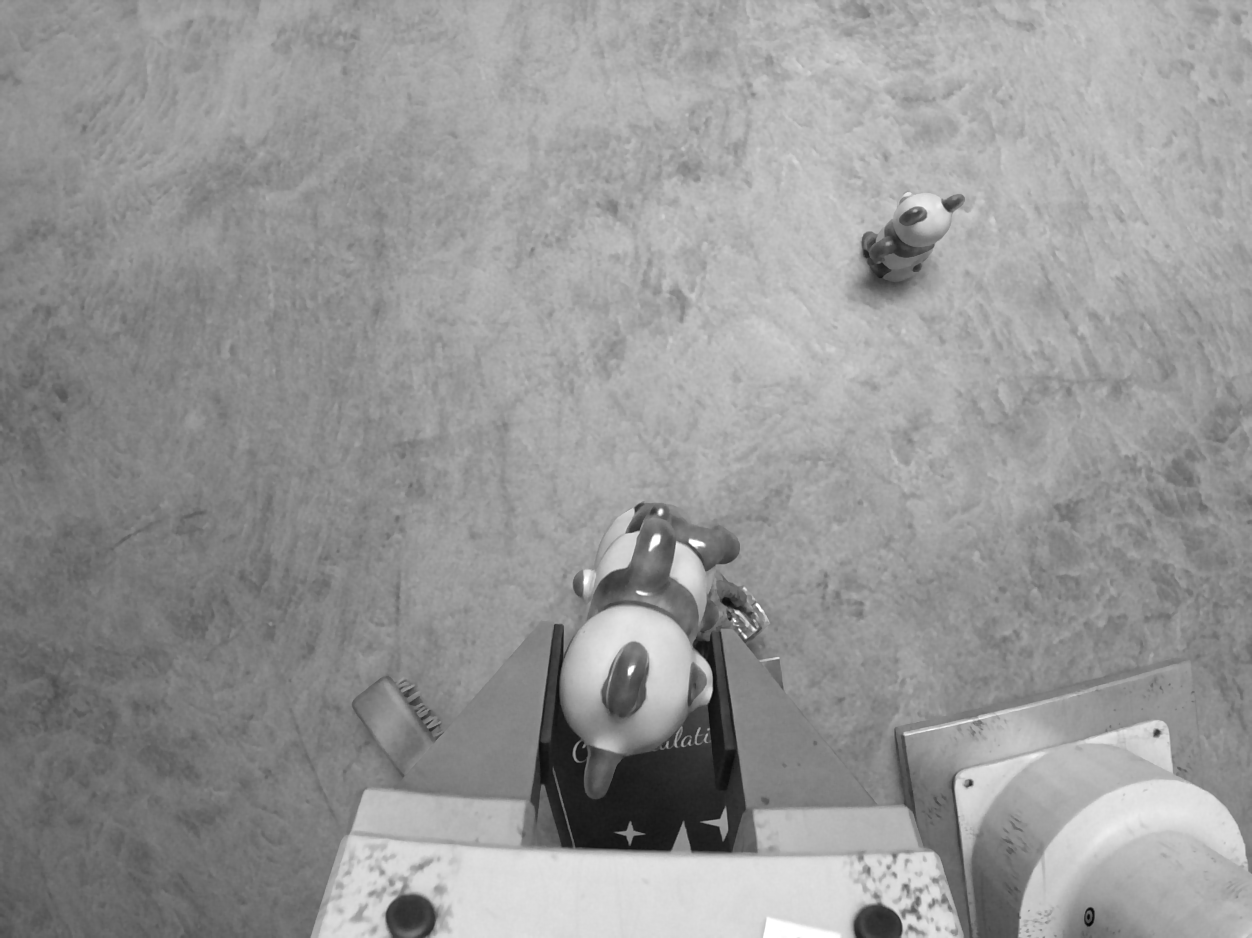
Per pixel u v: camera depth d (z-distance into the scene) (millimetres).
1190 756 357
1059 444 396
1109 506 390
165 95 479
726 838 372
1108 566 387
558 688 145
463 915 84
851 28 430
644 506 184
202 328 456
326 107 462
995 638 391
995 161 414
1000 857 327
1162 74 407
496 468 428
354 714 424
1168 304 395
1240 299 390
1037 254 406
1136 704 364
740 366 418
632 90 440
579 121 442
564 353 429
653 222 431
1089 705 367
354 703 394
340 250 450
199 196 466
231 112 470
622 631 138
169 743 435
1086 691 368
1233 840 283
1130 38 411
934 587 397
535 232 438
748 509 411
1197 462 386
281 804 423
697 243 427
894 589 399
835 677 398
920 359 409
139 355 460
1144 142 405
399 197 449
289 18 473
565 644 415
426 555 427
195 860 426
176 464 450
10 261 482
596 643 137
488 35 454
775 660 349
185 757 433
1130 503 389
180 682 437
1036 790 335
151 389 457
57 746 443
